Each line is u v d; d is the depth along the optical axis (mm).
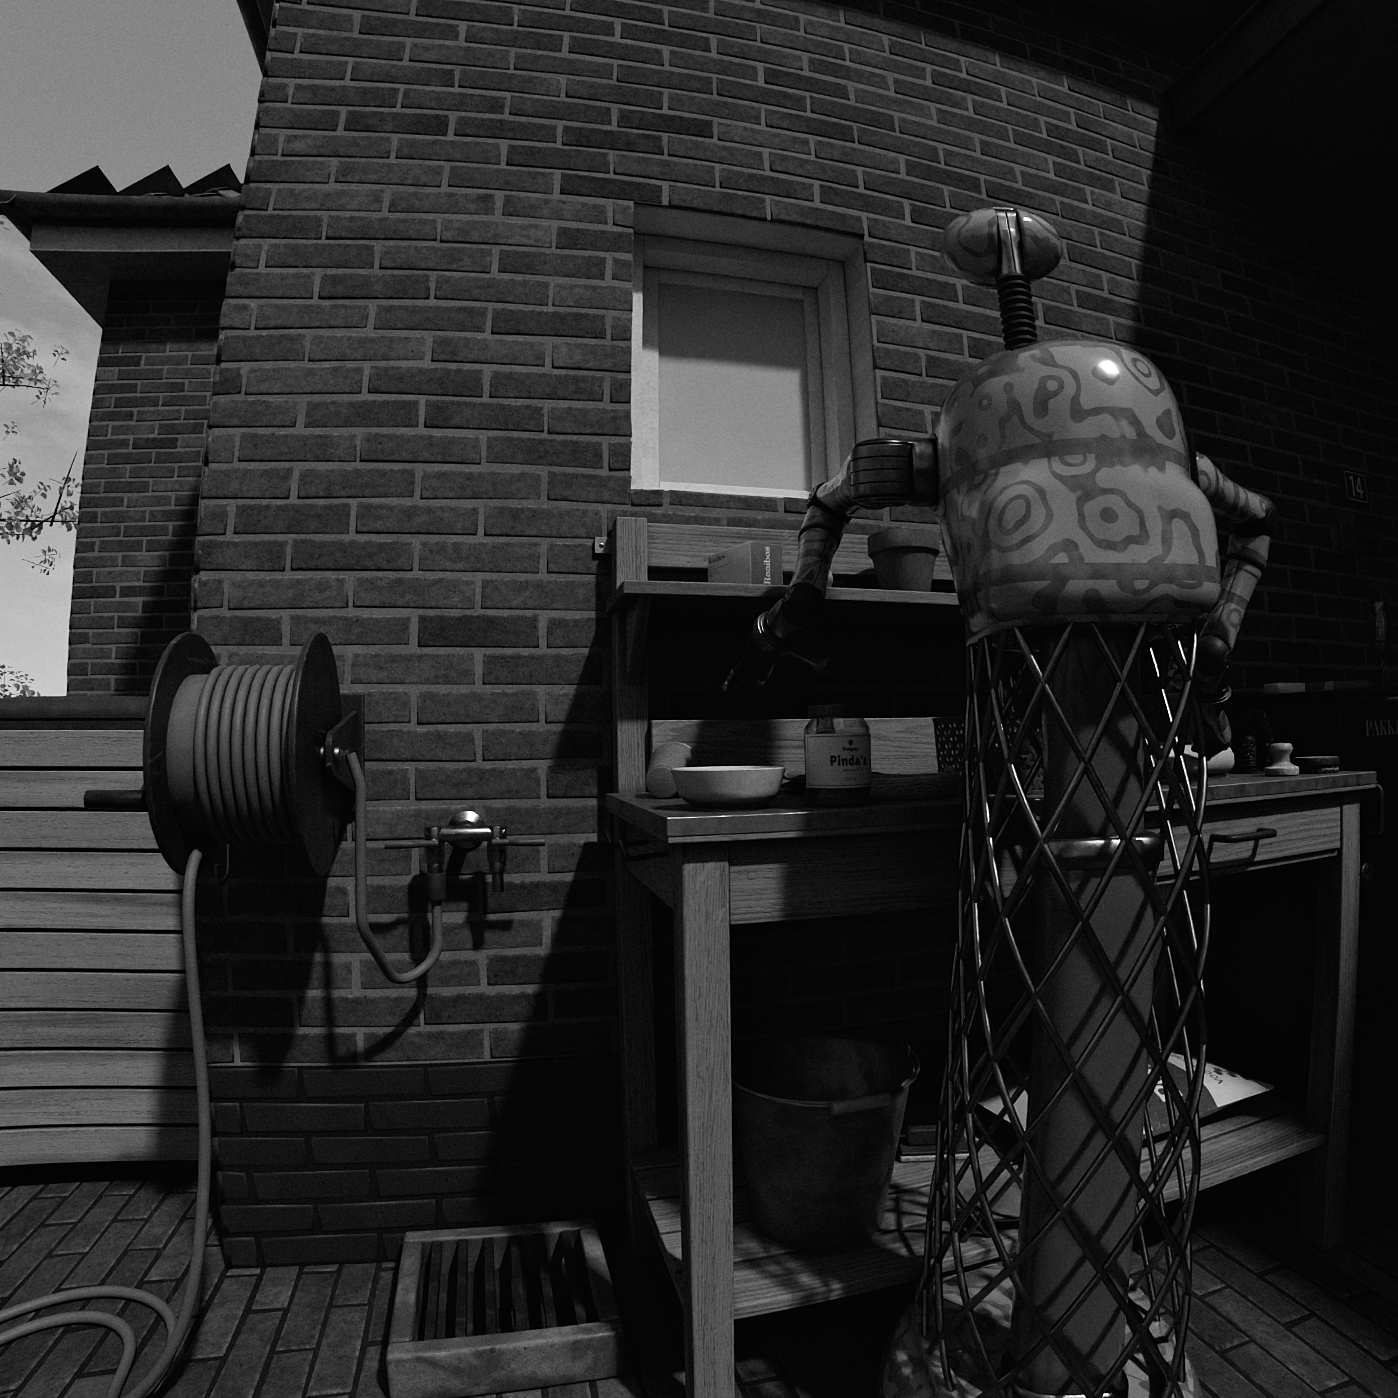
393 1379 958
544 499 1467
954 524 859
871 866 1001
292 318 1364
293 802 981
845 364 1761
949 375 1696
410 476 1408
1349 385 2080
